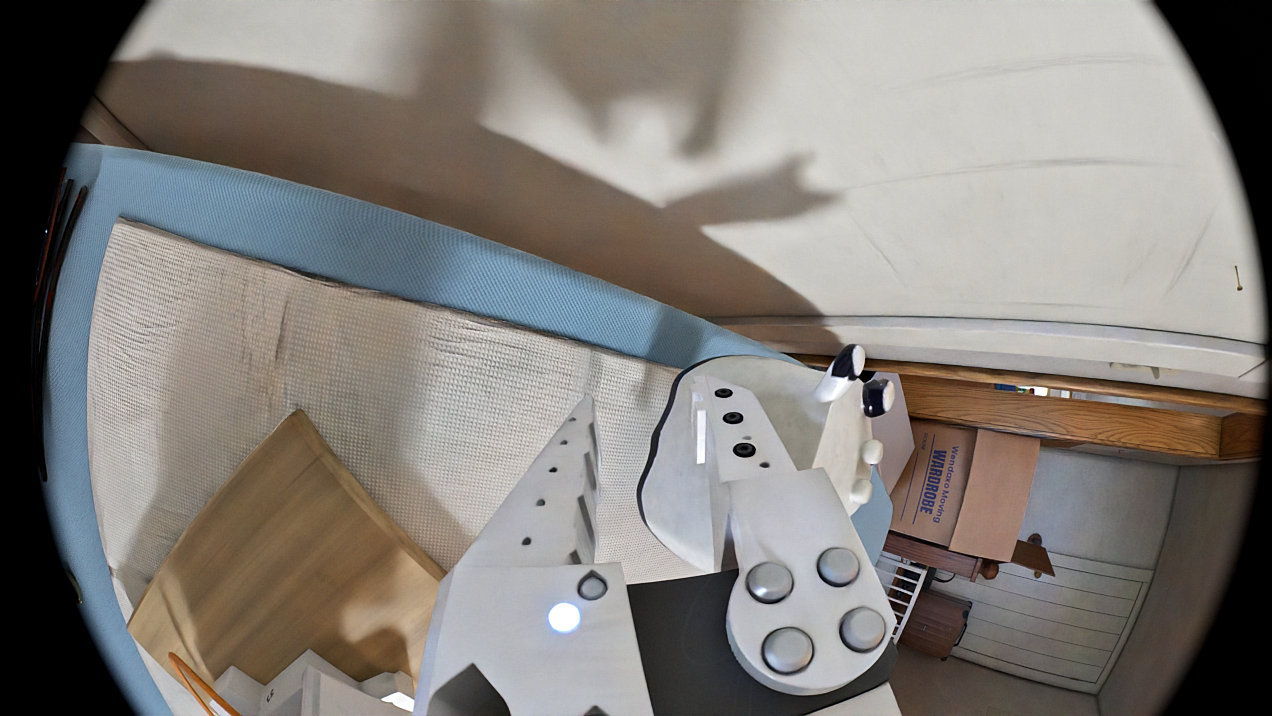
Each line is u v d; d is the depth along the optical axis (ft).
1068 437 2.528
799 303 1.168
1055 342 0.613
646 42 0.326
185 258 0.200
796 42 0.277
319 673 0.198
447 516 0.441
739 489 0.187
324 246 0.333
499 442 0.482
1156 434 1.402
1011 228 0.403
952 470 3.961
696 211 0.739
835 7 0.216
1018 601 4.165
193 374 0.223
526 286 0.497
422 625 0.369
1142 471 2.564
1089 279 0.374
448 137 0.569
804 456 0.367
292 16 0.190
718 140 0.491
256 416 0.285
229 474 0.256
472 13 0.281
